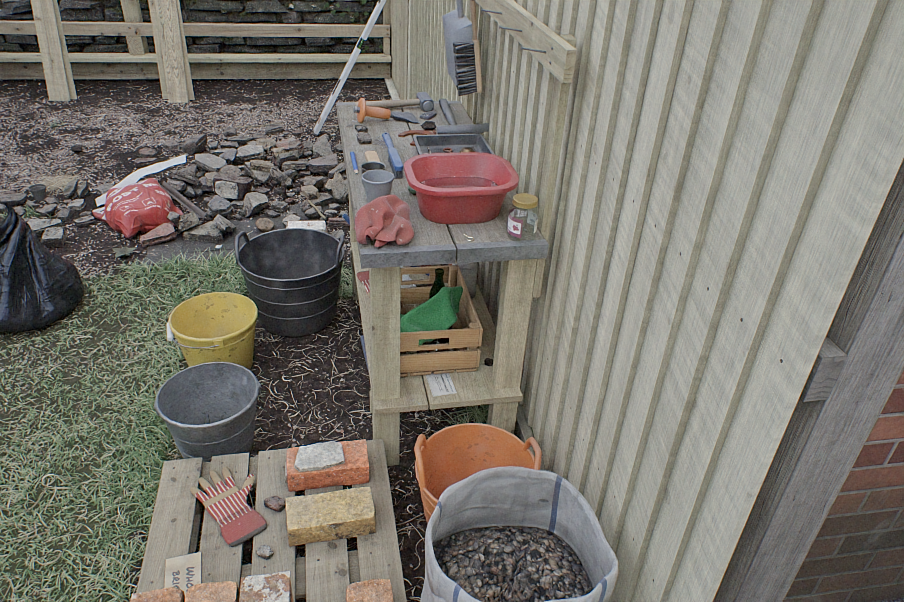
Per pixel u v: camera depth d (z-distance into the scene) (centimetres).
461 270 231.6
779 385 93.3
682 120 113.6
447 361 202.1
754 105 95.5
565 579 148.3
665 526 129.6
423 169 182.7
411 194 188.2
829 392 92.0
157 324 264.7
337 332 265.7
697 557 118.7
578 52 154.9
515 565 150.5
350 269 304.3
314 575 163.2
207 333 249.1
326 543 170.7
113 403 227.3
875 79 75.3
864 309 85.7
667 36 116.9
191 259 304.8
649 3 121.8
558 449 188.9
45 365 242.1
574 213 162.6
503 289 183.6
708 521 114.6
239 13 525.5
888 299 84.9
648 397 131.1
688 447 119.5
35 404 226.4
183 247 312.9
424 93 249.0
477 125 227.5
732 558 118.0
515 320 187.7
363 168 191.9
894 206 80.3
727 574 119.9
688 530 120.9
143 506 193.5
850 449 100.4
